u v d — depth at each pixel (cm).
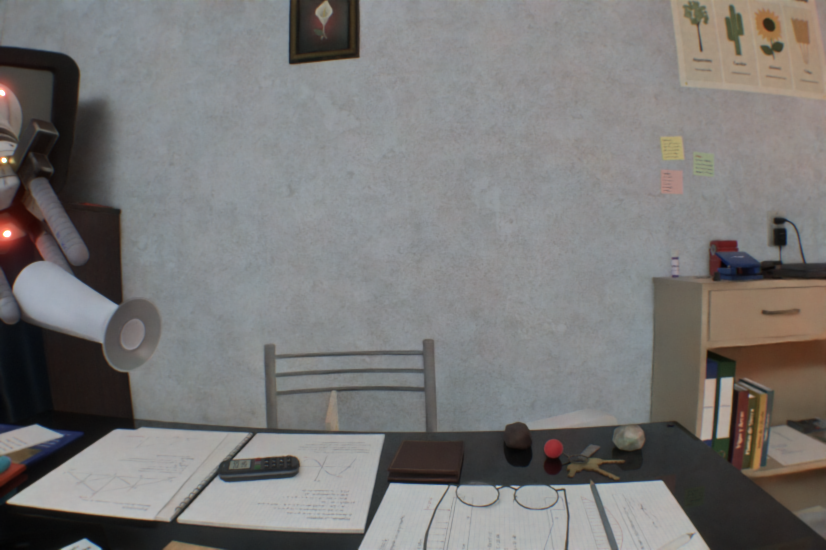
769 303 114.3
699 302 117.5
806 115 143.9
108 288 152.9
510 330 153.7
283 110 155.7
